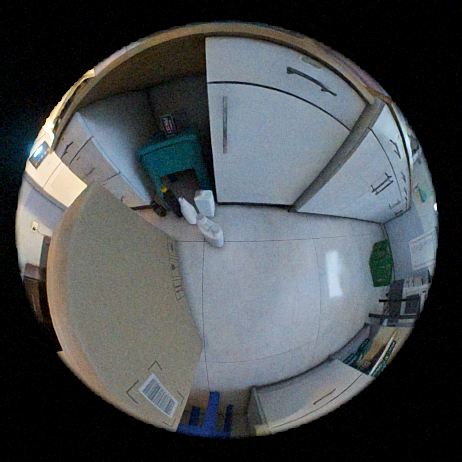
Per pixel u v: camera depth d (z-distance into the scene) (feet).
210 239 1.408
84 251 0.248
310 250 1.863
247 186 1.507
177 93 0.820
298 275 1.667
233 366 0.920
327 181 1.011
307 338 1.071
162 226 2.027
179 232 1.982
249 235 1.985
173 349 0.562
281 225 2.084
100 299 0.250
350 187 0.942
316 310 1.329
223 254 1.835
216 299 1.524
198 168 1.458
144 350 0.301
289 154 0.909
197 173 1.538
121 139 0.735
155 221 2.072
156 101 0.841
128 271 0.590
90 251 0.293
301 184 1.347
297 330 1.200
